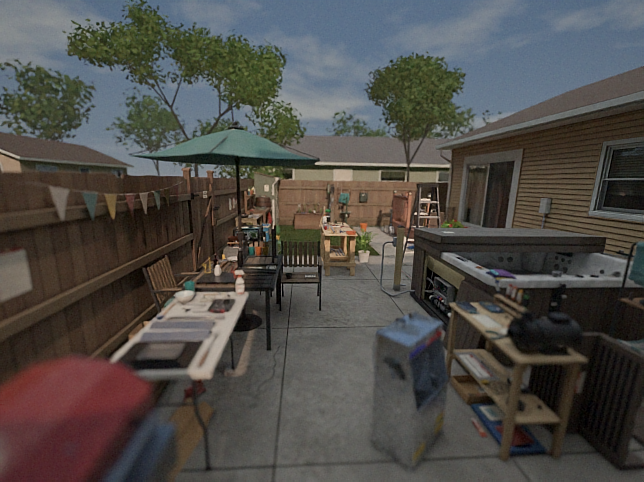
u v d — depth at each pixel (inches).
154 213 139.59
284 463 76.33
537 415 77.68
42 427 30.94
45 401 33.99
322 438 83.94
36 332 77.69
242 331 142.29
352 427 87.87
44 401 33.97
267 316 123.57
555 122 232.47
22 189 73.71
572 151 235.86
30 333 75.98
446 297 155.08
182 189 172.04
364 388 104.54
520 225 291.82
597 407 81.19
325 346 130.69
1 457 27.44
